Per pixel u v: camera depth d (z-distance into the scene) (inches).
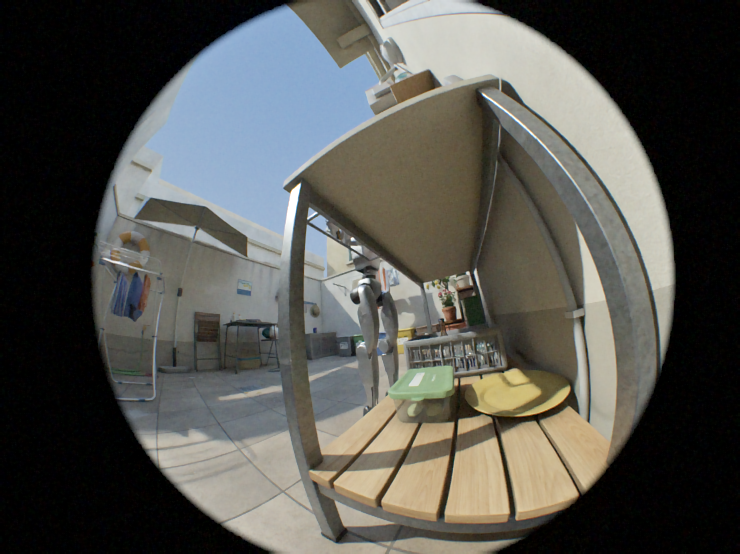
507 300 25.56
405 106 8.84
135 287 19.03
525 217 12.98
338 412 30.50
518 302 20.42
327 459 7.88
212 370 62.69
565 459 3.21
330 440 20.05
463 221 24.44
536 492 2.46
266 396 38.16
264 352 101.68
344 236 33.11
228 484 7.02
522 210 13.10
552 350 11.89
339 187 15.73
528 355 18.46
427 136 11.26
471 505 3.31
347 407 33.01
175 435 10.04
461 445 7.84
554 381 9.99
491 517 2.40
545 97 4.10
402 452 8.39
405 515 3.82
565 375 9.34
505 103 5.88
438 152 12.83
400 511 3.99
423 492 4.78
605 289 3.67
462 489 4.39
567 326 9.32
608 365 4.56
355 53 36.08
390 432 11.10
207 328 67.39
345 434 11.19
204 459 8.92
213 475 7.20
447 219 23.64
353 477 6.29
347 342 125.34
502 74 5.65
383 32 18.58
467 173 15.28
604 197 3.24
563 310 9.79
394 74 43.02
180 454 7.20
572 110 3.11
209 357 66.97
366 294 33.02
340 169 13.65
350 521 6.40
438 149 12.52
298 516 6.11
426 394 11.93
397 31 13.20
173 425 12.01
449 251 35.31
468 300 40.72
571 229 7.21
